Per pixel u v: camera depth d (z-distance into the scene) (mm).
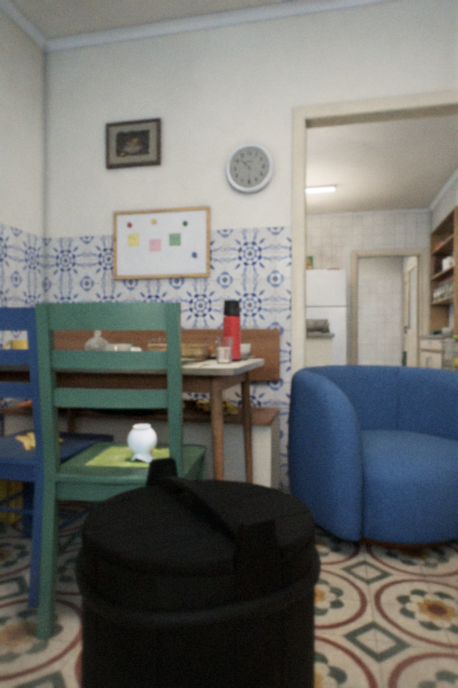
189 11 2711
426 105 2509
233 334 1958
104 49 2930
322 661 1230
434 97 2496
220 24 2757
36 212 2945
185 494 952
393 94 2554
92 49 2948
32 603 1472
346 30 2607
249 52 2728
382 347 9578
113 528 787
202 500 831
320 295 6345
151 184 2867
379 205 6611
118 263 2908
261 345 2694
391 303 9534
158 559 672
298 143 2655
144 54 2871
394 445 1950
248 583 676
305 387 1992
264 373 2691
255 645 681
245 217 2740
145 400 1302
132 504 907
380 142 4502
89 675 743
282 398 2699
